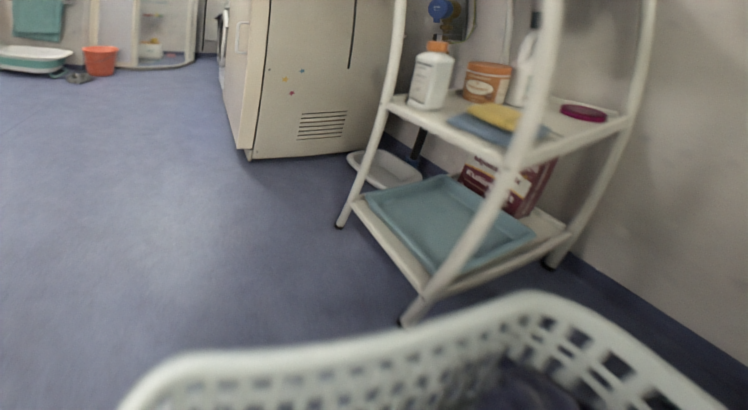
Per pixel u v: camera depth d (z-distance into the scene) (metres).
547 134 0.223
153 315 0.233
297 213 0.528
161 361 0.162
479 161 0.410
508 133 0.237
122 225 0.457
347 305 0.244
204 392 0.090
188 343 0.190
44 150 0.748
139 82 1.787
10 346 0.148
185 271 0.336
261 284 0.306
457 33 0.667
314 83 0.805
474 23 0.602
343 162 0.786
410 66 0.872
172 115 1.235
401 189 0.439
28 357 0.140
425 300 0.185
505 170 0.182
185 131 1.059
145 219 0.490
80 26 1.954
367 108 0.824
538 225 0.258
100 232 0.421
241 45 0.917
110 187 0.608
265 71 0.793
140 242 0.408
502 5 0.516
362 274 0.307
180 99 1.492
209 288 0.296
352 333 0.194
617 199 0.191
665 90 0.178
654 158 0.168
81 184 0.599
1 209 0.421
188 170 0.748
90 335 0.186
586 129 0.198
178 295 0.277
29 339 0.163
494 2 0.542
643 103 0.201
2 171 0.573
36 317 0.197
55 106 1.170
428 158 0.667
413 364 0.098
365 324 0.205
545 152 0.179
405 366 0.098
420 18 0.847
